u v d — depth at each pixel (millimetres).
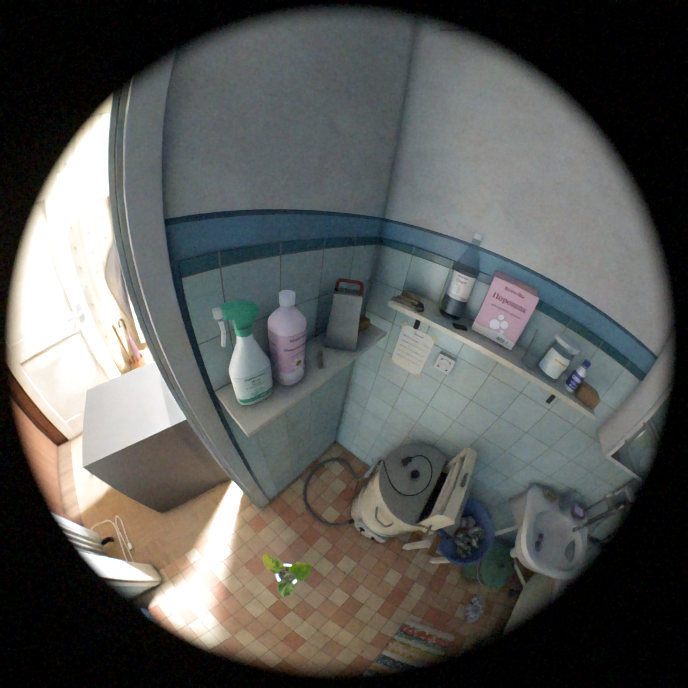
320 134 355
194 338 383
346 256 658
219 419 522
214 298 379
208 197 275
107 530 556
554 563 348
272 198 372
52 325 648
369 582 788
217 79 147
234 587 641
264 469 889
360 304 610
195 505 995
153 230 225
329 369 610
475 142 409
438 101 393
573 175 266
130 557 510
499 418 707
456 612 548
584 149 198
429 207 609
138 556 546
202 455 920
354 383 1206
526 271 490
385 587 759
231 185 294
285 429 873
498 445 741
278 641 409
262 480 928
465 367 745
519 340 573
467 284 552
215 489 1133
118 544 530
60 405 779
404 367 938
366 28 183
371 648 409
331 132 369
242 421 428
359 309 618
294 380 533
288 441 953
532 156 324
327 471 1418
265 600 620
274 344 465
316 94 278
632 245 208
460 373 768
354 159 470
